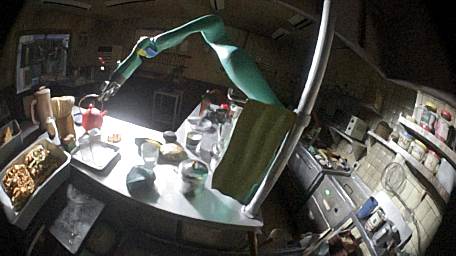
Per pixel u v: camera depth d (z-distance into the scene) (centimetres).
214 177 35.0
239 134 30.1
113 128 61.6
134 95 322.5
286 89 310.9
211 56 287.4
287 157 31.1
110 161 40.2
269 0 44.9
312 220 101.4
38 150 20.5
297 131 28.5
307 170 137.0
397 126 64.6
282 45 270.9
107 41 258.4
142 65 292.7
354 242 42.1
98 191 32.3
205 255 45.2
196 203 39.8
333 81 165.4
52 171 22.1
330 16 18.1
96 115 49.5
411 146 26.5
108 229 37.7
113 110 278.3
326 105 189.9
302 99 27.0
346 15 42.2
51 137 33.1
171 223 40.5
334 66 174.2
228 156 32.5
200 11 199.1
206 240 44.7
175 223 40.3
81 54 205.2
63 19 95.8
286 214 146.6
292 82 275.1
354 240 43.0
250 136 29.3
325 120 187.3
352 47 48.8
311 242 56.3
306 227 104.5
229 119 119.8
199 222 35.7
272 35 237.1
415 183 20.0
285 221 136.0
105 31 245.0
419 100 23.3
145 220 41.6
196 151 66.3
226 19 220.2
